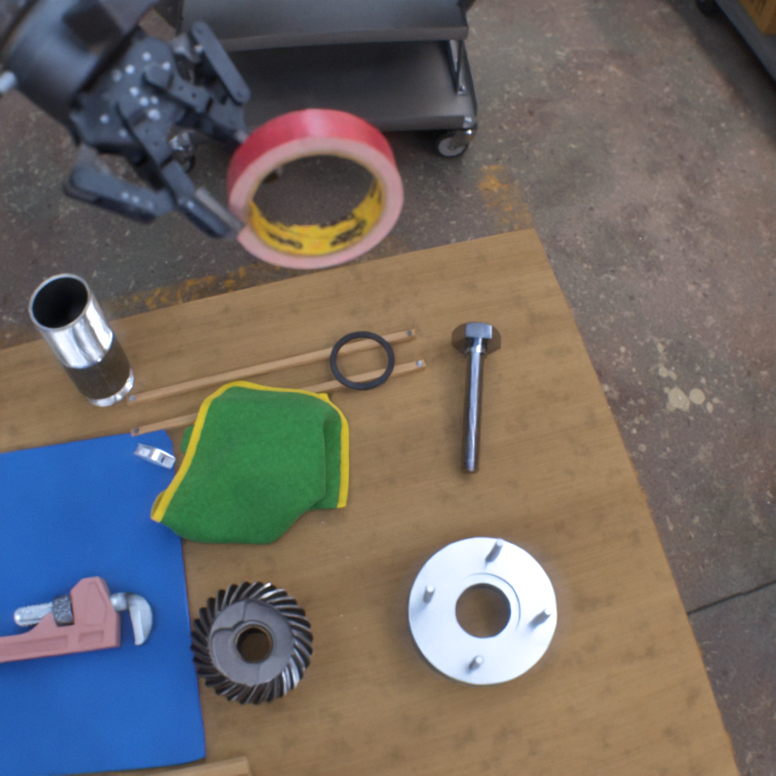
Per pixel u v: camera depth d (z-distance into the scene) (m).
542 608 0.691
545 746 0.661
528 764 0.655
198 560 0.729
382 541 0.741
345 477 0.762
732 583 1.526
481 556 0.710
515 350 0.829
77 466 0.760
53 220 1.882
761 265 1.863
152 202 0.438
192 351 0.822
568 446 0.784
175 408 0.794
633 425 1.673
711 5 2.222
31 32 0.377
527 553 0.738
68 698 0.663
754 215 1.932
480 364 0.792
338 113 0.461
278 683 0.642
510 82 2.104
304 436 0.750
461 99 1.901
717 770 0.648
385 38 1.654
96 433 0.781
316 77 1.927
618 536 0.745
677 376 1.725
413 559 0.734
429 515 0.752
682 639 0.702
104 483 0.753
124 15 0.344
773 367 1.741
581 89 2.102
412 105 1.888
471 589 0.723
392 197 0.493
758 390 1.714
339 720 0.670
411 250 1.851
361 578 0.725
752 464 1.637
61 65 0.390
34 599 0.701
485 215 1.900
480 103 2.064
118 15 0.341
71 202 1.906
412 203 1.910
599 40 2.200
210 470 0.745
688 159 2.004
